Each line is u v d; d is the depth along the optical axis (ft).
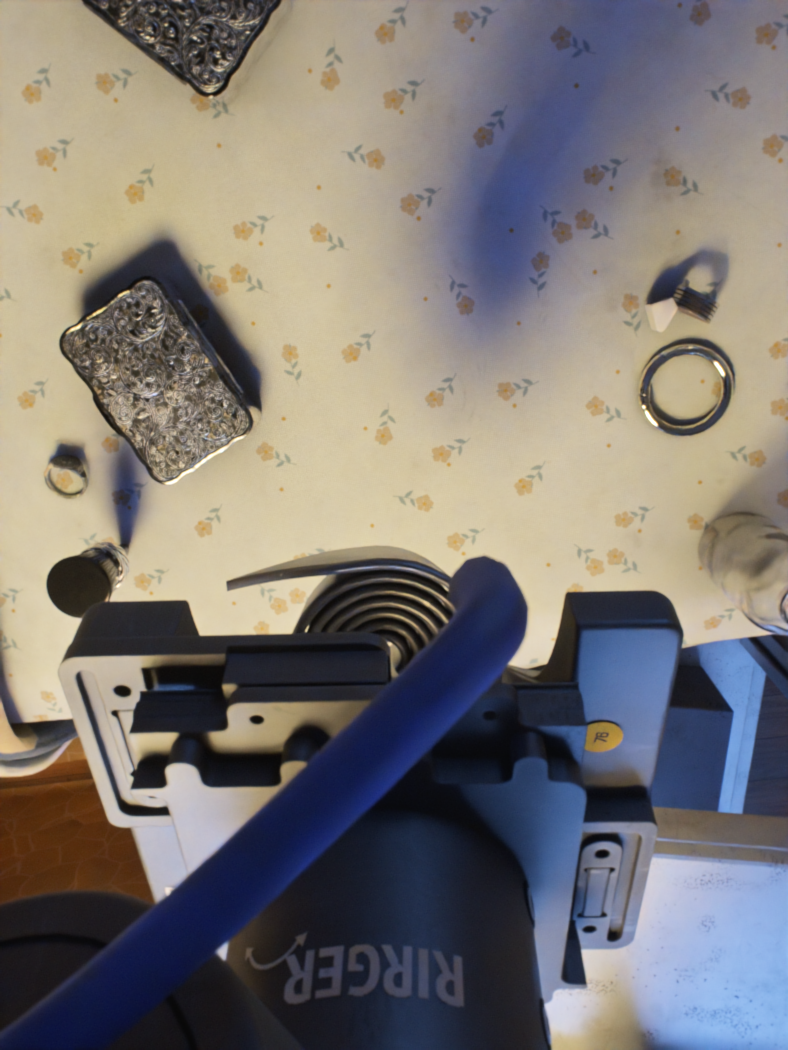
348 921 0.469
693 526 1.433
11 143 1.338
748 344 1.358
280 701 0.498
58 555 1.486
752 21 1.250
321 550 1.467
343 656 0.530
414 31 1.279
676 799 2.812
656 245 1.330
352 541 1.461
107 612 0.567
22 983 0.249
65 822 3.540
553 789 0.512
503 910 0.504
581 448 1.405
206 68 1.227
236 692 0.506
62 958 0.251
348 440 1.422
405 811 0.523
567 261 1.339
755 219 1.314
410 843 0.506
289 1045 0.239
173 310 1.309
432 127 1.304
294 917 0.482
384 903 0.476
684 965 1.693
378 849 0.502
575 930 0.678
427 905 0.478
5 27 1.299
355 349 1.387
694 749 2.767
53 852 3.351
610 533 1.438
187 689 0.555
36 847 3.401
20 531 1.478
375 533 1.455
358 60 1.291
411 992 0.440
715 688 2.880
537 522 1.437
